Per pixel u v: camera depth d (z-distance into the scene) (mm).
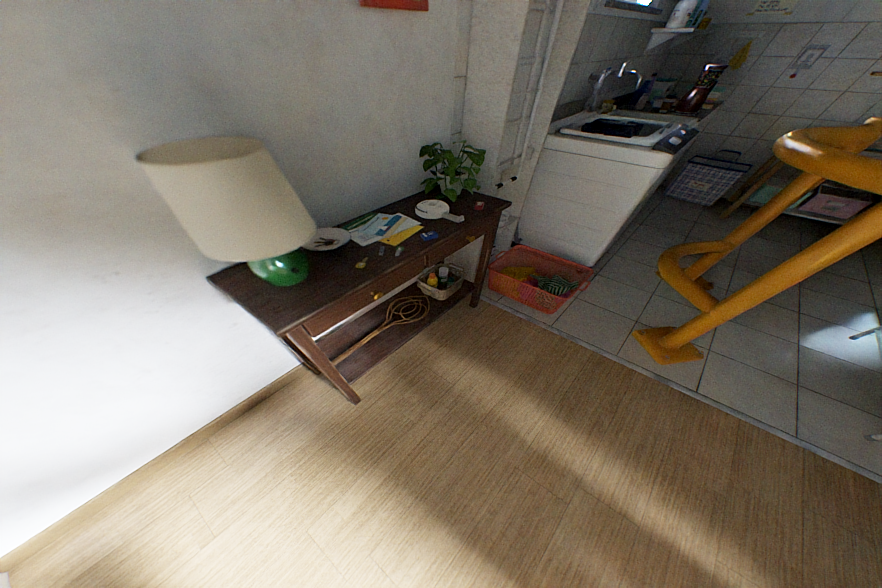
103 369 690
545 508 937
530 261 1965
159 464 996
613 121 1360
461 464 1032
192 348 829
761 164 2455
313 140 722
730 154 2524
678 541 877
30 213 466
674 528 900
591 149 1316
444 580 812
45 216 480
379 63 725
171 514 921
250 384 1105
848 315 1595
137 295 647
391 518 915
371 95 760
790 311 1616
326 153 767
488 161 1109
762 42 2041
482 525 903
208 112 548
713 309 1147
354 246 818
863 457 1054
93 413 736
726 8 2036
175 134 534
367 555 850
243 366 1020
